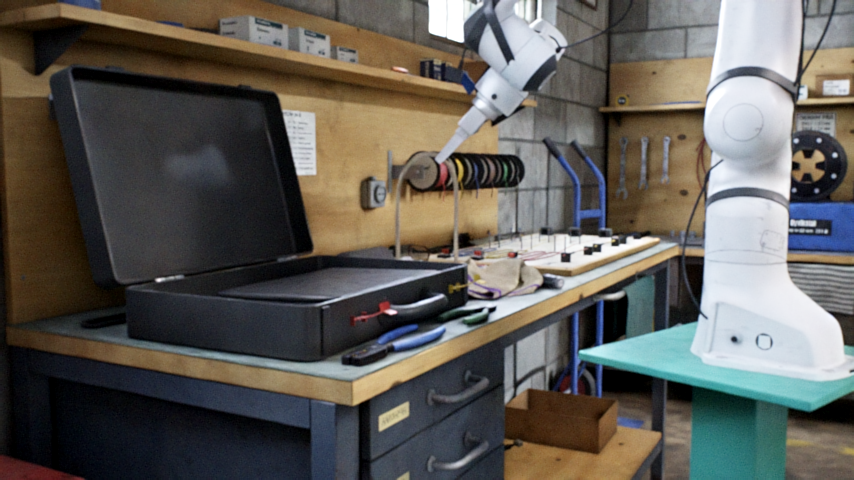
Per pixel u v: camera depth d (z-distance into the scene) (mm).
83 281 1349
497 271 1693
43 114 1270
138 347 1103
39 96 1262
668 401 3627
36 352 1220
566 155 3610
